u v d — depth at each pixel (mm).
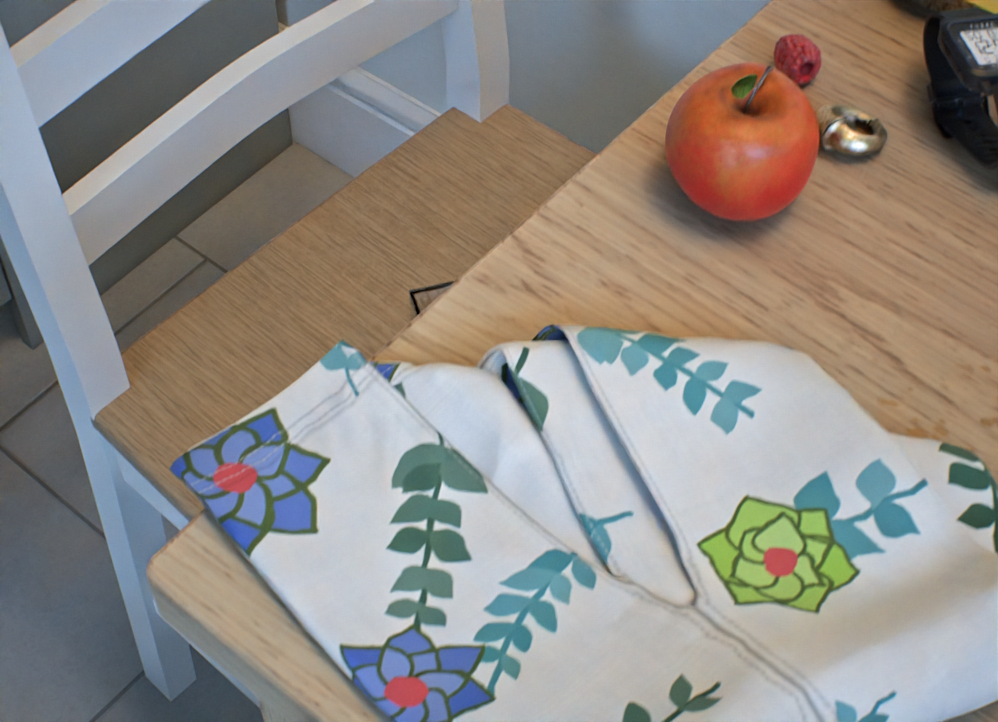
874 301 603
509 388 569
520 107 1445
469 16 1022
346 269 1003
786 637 481
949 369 583
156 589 523
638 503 533
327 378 569
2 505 1422
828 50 696
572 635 498
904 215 632
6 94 766
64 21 793
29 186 805
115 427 923
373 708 494
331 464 547
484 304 600
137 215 894
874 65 691
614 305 600
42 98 797
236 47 1551
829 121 646
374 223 1028
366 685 489
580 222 627
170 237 1628
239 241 1631
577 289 605
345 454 550
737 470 533
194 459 545
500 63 1067
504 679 489
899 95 678
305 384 569
